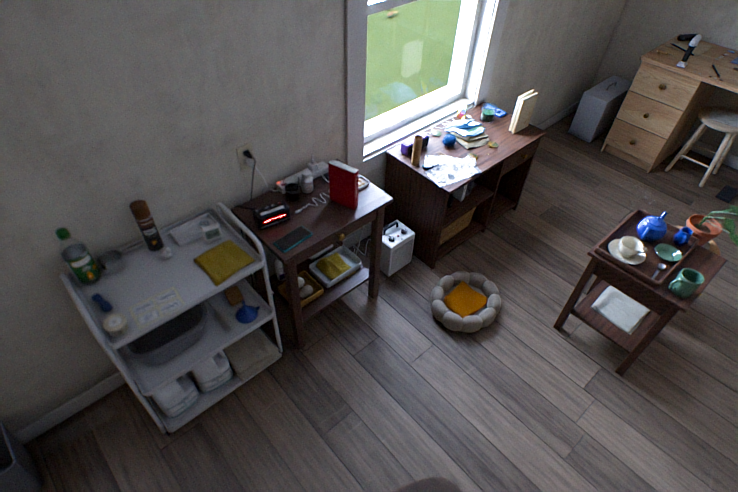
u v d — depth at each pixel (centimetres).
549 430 205.9
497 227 297.9
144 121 153.9
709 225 220.0
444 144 252.7
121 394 211.4
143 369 176.5
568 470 194.4
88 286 162.9
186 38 148.3
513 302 255.4
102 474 187.8
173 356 179.8
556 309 253.0
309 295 225.3
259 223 185.9
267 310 197.4
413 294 257.1
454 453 197.5
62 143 141.0
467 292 251.5
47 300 166.6
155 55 144.8
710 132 353.1
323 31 182.0
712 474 195.7
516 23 270.5
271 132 192.3
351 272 239.0
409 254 267.1
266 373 220.7
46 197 146.6
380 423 205.5
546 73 331.8
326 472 190.5
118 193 161.8
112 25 132.7
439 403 212.9
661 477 194.0
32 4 118.6
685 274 187.1
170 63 149.2
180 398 190.1
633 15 355.1
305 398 212.5
